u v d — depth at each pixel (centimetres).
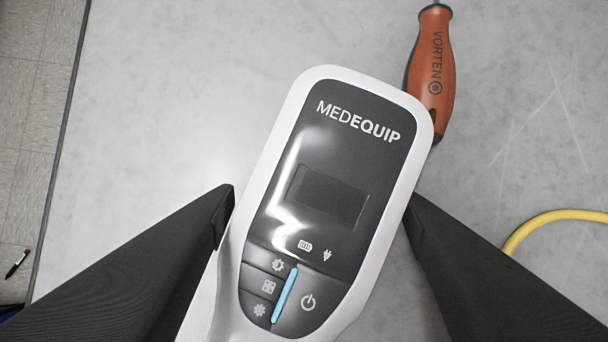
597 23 20.1
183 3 20.3
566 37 20.0
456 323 9.4
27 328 7.6
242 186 19.4
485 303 8.8
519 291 9.2
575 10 20.1
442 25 18.0
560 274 18.8
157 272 9.6
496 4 20.2
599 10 20.1
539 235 19.0
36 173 112.4
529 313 8.5
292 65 20.0
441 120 17.3
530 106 19.7
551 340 7.7
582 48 19.9
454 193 19.3
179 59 20.0
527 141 19.5
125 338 7.5
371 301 18.8
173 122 19.7
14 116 114.1
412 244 13.4
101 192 19.4
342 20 20.2
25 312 8.1
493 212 19.1
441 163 19.4
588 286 18.8
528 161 19.4
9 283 109.3
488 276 9.8
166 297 9.0
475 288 9.3
